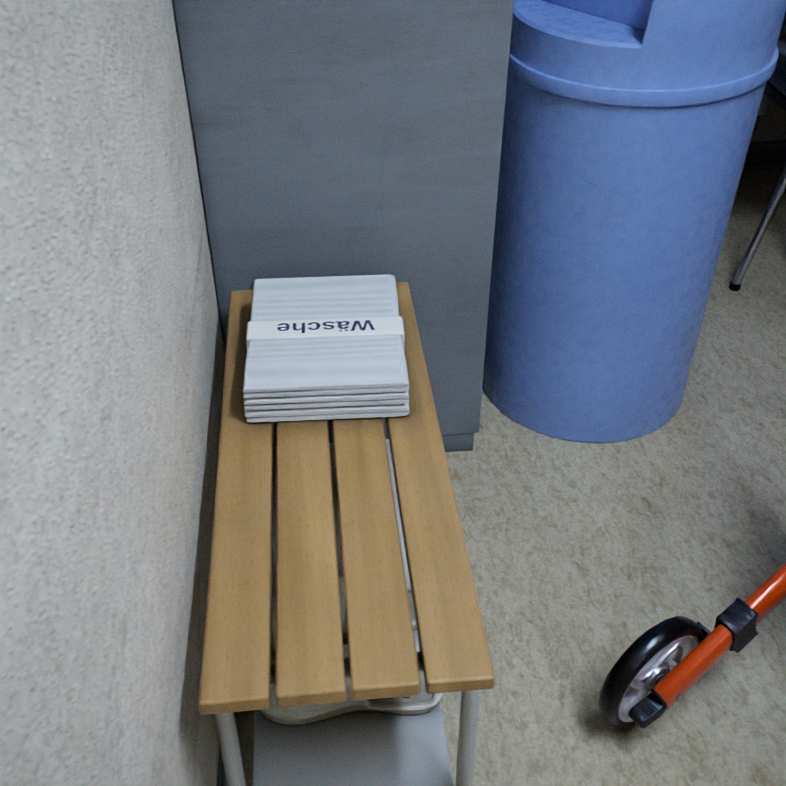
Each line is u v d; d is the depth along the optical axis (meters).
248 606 1.067
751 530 1.777
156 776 0.896
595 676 1.522
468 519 1.798
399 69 1.448
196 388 1.322
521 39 1.609
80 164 0.738
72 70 0.738
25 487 0.552
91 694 0.675
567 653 1.557
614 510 1.817
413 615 1.425
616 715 1.374
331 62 1.432
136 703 0.821
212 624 1.048
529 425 2.003
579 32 1.527
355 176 1.548
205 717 1.235
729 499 1.841
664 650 1.383
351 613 1.058
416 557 1.123
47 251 0.629
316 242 1.616
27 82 0.616
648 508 1.821
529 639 1.578
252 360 1.329
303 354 1.342
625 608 1.630
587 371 1.860
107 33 0.886
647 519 1.798
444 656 1.012
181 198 1.303
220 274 1.638
